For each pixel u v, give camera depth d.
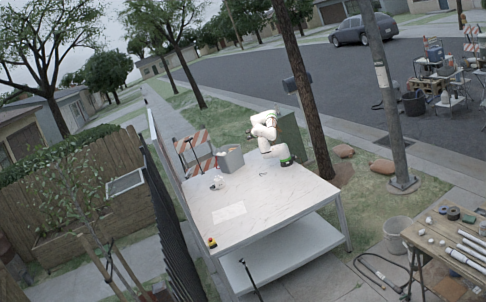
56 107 7.649
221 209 3.408
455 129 4.634
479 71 4.598
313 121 4.430
